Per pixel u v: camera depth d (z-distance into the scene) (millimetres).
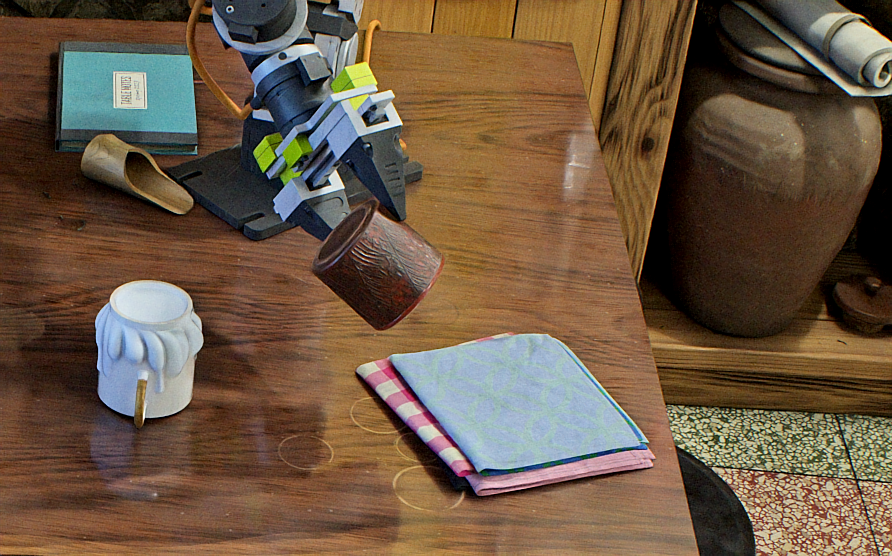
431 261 1521
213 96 1988
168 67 2004
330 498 1529
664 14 2494
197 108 1968
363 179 1517
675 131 2699
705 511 1903
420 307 1726
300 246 1788
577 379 1633
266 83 1555
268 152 1602
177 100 1953
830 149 2578
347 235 1525
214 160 1871
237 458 1560
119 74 1988
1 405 1596
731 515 1898
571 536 1509
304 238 1798
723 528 1884
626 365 1679
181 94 1963
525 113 2000
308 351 1669
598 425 1586
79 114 1923
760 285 2753
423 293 1515
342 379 1642
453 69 2063
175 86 1975
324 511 1517
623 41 2522
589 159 1938
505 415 1589
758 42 2563
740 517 1899
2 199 1825
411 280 1512
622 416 1606
